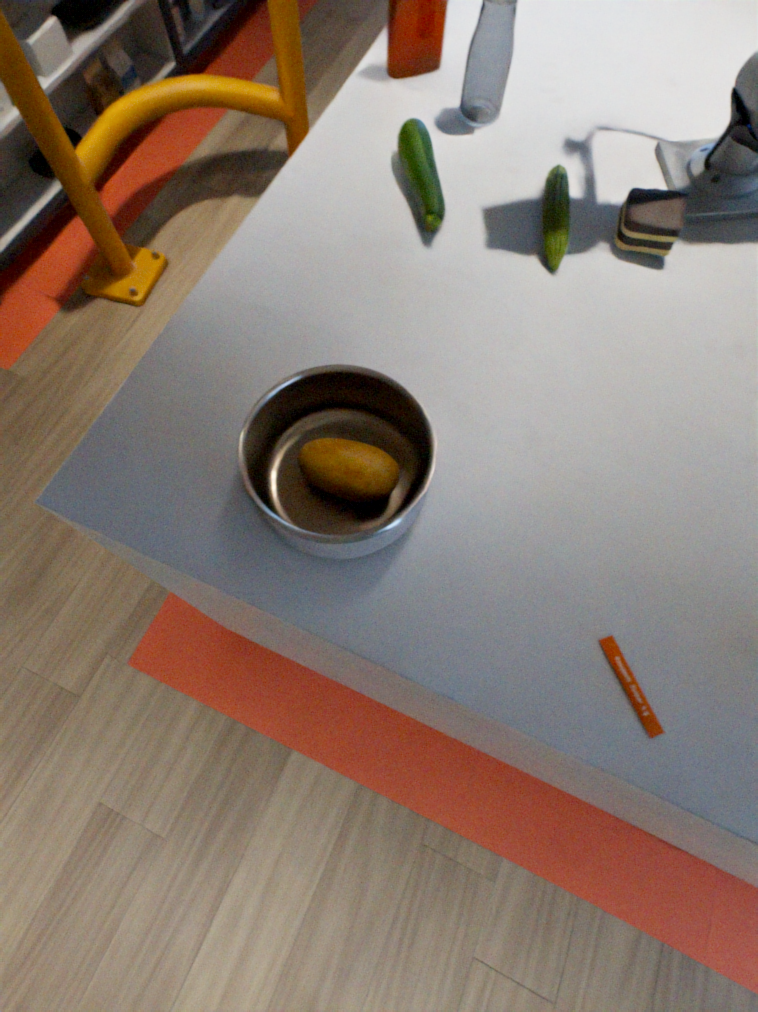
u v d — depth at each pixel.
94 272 1.872
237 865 1.253
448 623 0.567
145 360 0.690
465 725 0.787
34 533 1.552
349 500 0.612
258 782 1.316
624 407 0.666
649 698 0.540
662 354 0.695
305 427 0.645
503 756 1.100
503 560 0.593
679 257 0.757
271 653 1.430
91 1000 1.166
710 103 0.876
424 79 0.901
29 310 1.852
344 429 0.646
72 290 1.885
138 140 2.171
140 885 1.240
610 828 1.282
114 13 1.870
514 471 0.633
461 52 0.927
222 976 1.179
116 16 1.864
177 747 1.345
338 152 0.835
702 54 0.921
